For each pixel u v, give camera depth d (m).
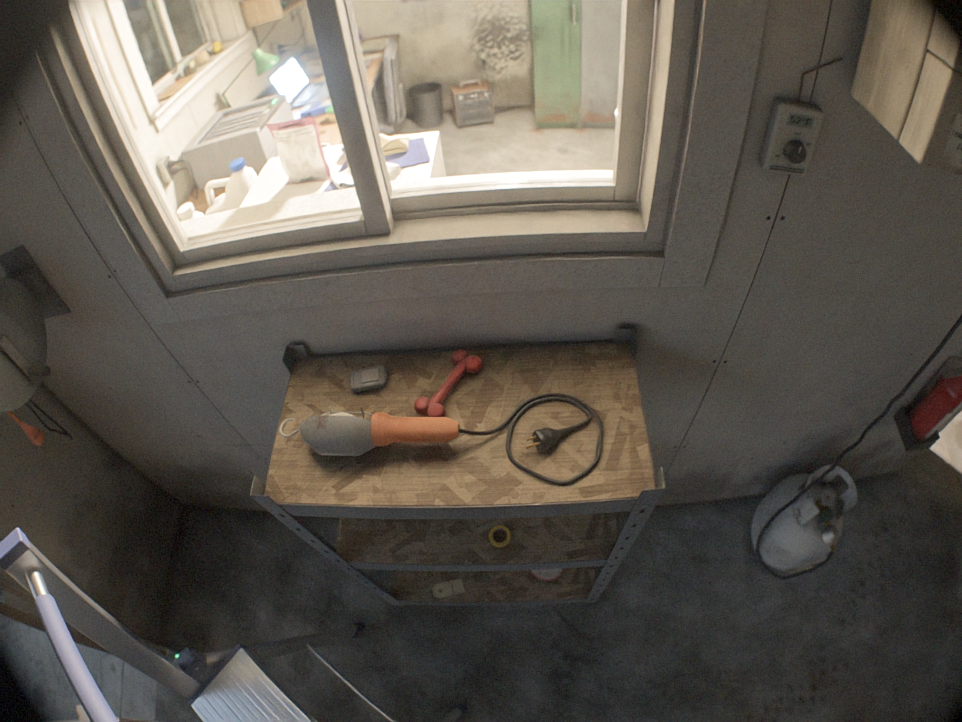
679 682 1.366
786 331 0.945
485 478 0.819
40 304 0.808
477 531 1.151
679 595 1.542
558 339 0.973
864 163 0.598
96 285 0.792
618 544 0.981
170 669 0.766
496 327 0.943
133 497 1.507
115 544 1.356
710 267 0.811
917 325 0.908
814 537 1.281
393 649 1.502
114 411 1.204
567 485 0.802
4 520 0.850
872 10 0.351
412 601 1.527
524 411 0.883
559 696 1.384
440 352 0.973
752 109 0.561
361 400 0.922
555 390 0.907
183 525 1.777
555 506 0.795
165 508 1.701
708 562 1.596
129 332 0.919
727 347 0.991
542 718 1.344
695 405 1.175
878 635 1.312
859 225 0.701
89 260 0.736
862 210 0.674
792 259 0.783
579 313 0.912
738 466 1.484
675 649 1.435
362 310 0.899
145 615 1.432
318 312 0.900
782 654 1.360
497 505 0.792
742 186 0.670
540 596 1.514
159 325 0.907
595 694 1.377
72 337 0.920
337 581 1.647
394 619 1.564
